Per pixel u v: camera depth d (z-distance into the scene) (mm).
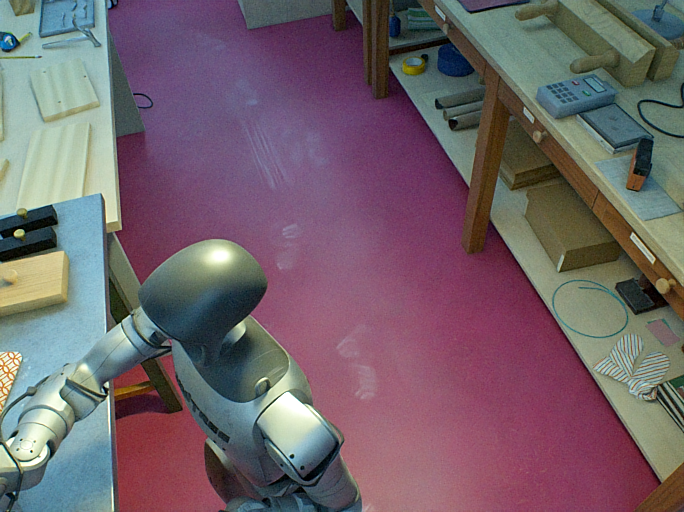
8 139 1752
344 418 1933
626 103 1514
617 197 1297
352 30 3564
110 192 1572
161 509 1771
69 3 2312
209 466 1192
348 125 2953
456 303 2210
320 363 2073
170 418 1965
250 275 659
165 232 2531
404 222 2496
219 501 1778
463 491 1761
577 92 1488
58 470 955
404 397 1971
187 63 3416
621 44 1542
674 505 1420
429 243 2412
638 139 1392
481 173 2035
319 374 2044
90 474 948
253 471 850
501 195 2287
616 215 1370
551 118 1488
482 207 2168
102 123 1778
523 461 1810
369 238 2447
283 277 2335
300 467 718
